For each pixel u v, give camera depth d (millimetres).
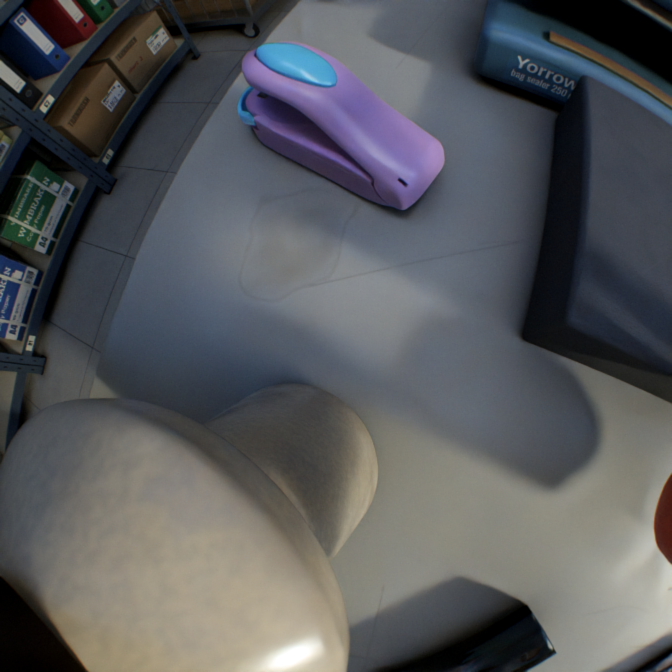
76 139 967
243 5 1107
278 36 193
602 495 131
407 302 155
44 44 588
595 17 120
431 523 141
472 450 143
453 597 134
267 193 172
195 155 183
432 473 144
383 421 150
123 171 1250
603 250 103
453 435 145
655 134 105
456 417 146
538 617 125
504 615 128
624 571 121
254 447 70
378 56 179
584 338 107
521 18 124
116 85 1006
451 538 139
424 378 150
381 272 159
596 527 128
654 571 116
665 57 111
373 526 144
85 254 1213
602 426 136
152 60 1099
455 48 174
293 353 159
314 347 158
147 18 916
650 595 113
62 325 1184
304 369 157
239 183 175
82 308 1177
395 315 155
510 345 147
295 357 158
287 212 169
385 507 144
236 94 187
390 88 173
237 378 160
